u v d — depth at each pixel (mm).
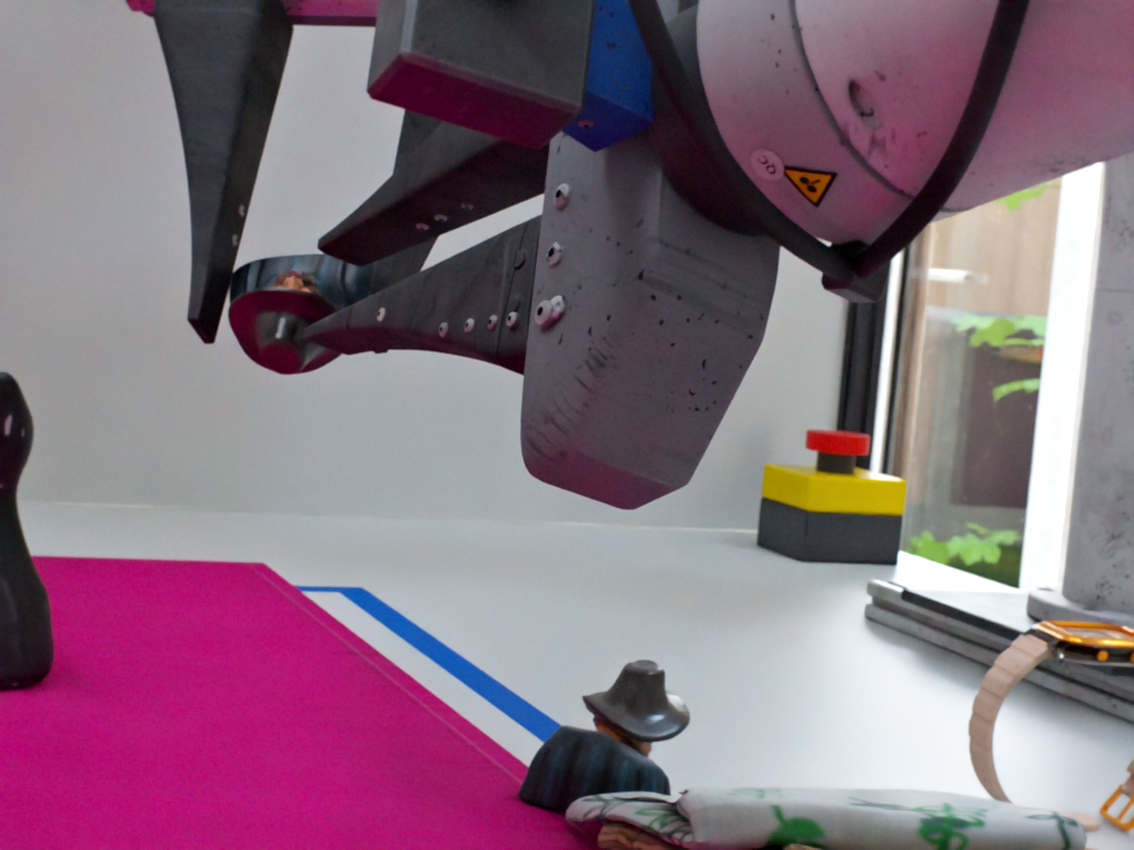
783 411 1453
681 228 476
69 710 752
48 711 747
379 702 808
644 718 672
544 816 665
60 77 1265
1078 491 996
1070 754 829
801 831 559
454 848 621
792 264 1443
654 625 1043
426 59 438
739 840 554
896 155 425
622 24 470
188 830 616
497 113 455
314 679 840
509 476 1390
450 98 451
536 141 466
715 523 1444
